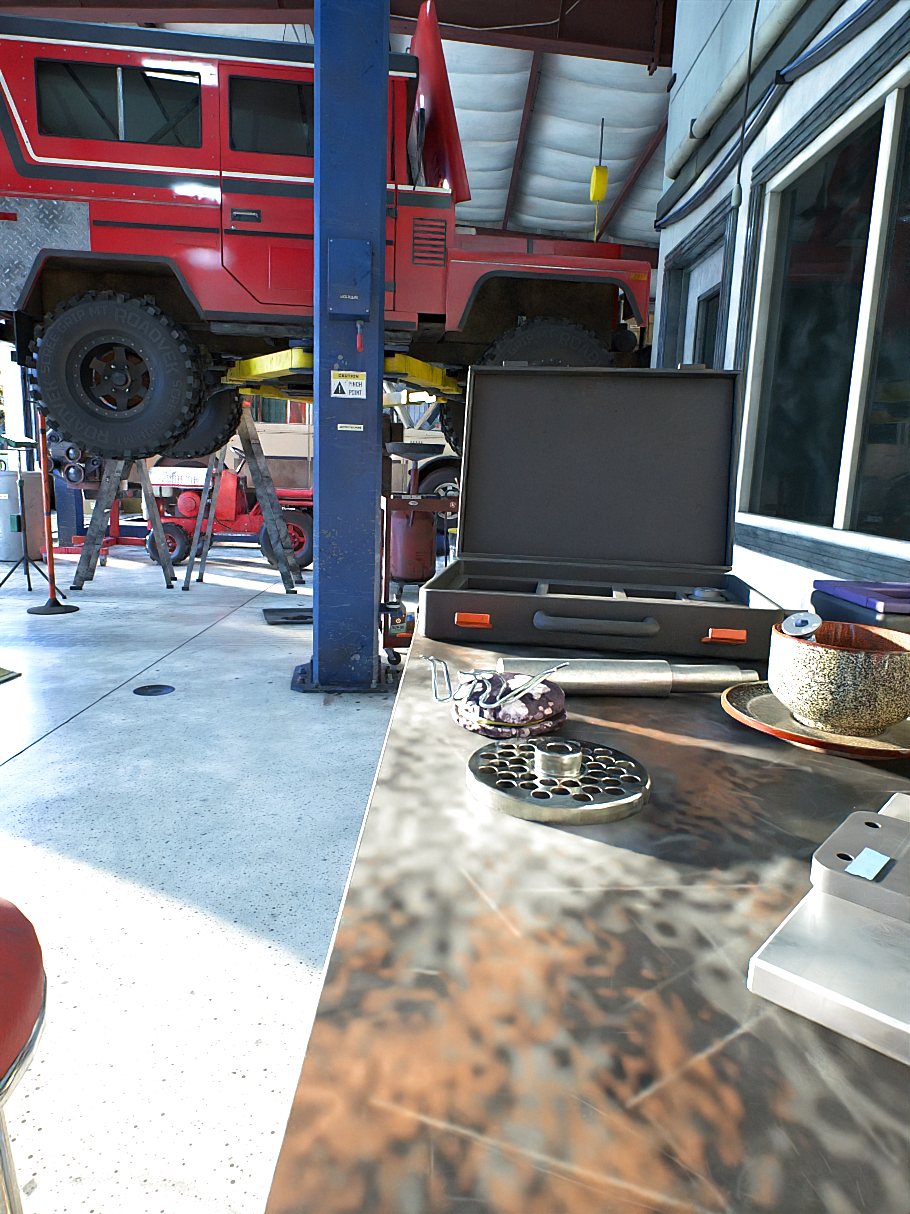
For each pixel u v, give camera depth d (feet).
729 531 3.143
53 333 12.830
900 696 1.558
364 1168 0.638
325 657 11.799
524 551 3.295
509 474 3.326
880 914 0.951
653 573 3.145
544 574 3.213
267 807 7.823
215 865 6.691
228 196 12.986
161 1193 3.719
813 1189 0.633
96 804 7.761
